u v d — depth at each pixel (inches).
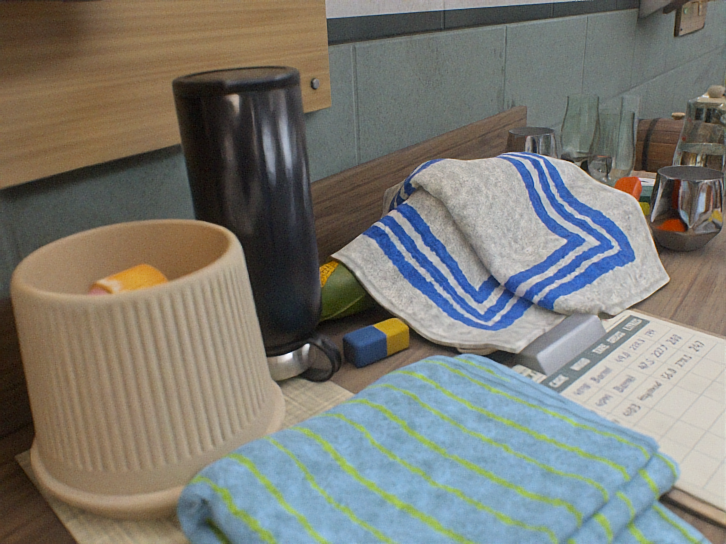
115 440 14.08
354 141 31.97
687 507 14.92
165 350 13.83
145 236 17.91
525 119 46.42
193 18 21.67
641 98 78.59
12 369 18.53
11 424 18.82
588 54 58.83
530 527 12.93
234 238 16.16
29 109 17.78
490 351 21.23
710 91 107.01
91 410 13.94
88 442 14.19
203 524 14.14
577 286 24.29
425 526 13.25
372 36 31.48
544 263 25.47
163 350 13.77
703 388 19.15
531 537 12.60
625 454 14.95
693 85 106.58
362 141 32.52
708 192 28.11
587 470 14.47
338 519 13.46
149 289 13.43
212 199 17.61
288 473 14.23
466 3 38.45
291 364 20.27
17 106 17.49
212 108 16.46
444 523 13.31
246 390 15.65
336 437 15.49
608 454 14.97
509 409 16.87
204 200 17.79
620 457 14.84
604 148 69.23
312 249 19.33
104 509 14.42
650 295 25.66
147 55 20.51
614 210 26.34
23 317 13.91
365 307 24.52
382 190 32.77
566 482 14.17
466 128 39.24
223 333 14.76
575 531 13.34
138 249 18.03
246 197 17.40
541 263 25.52
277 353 20.05
